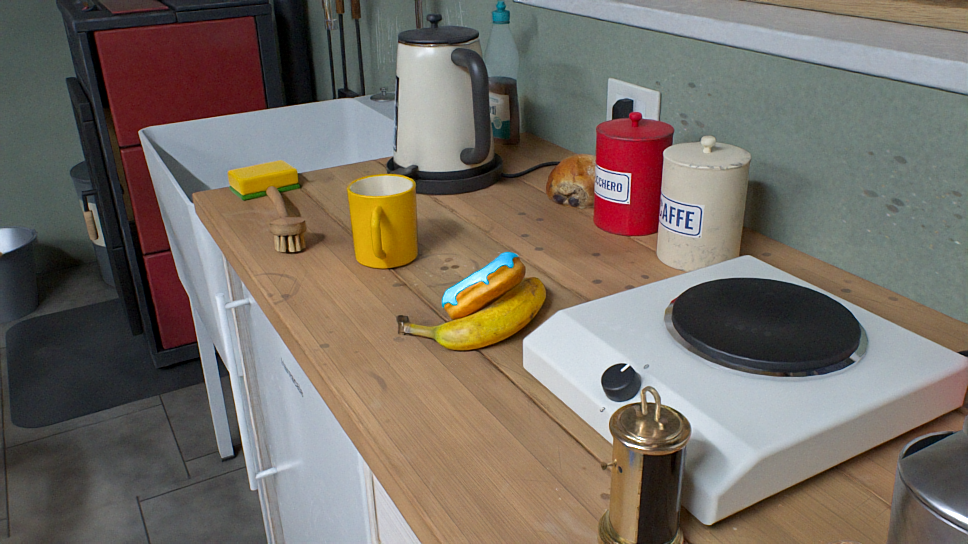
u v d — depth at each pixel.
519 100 1.515
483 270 0.808
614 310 0.759
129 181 2.230
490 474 0.648
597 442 0.681
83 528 1.899
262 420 1.416
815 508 0.604
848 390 0.633
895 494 0.412
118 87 2.131
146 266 2.339
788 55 0.963
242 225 1.133
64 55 2.946
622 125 1.053
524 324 0.838
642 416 0.540
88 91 2.201
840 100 0.915
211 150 1.835
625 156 1.020
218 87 2.251
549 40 1.385
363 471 0.840
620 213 1.053
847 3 1.043
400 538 0.770
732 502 0.572
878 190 0.899
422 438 0.691
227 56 2.233
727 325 0.702
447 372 0.783
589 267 0.983
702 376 0.656
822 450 0.604
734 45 1.032
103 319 2.811
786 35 0.959
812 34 0.939
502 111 1.403
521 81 1.493
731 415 0.608
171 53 2.162
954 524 0.372
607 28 1.243
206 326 1.622
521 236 1.073
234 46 2.232
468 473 0.649
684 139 1.151
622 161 1.024
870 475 0.635
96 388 2.425
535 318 0.874
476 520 0.602
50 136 3.020
